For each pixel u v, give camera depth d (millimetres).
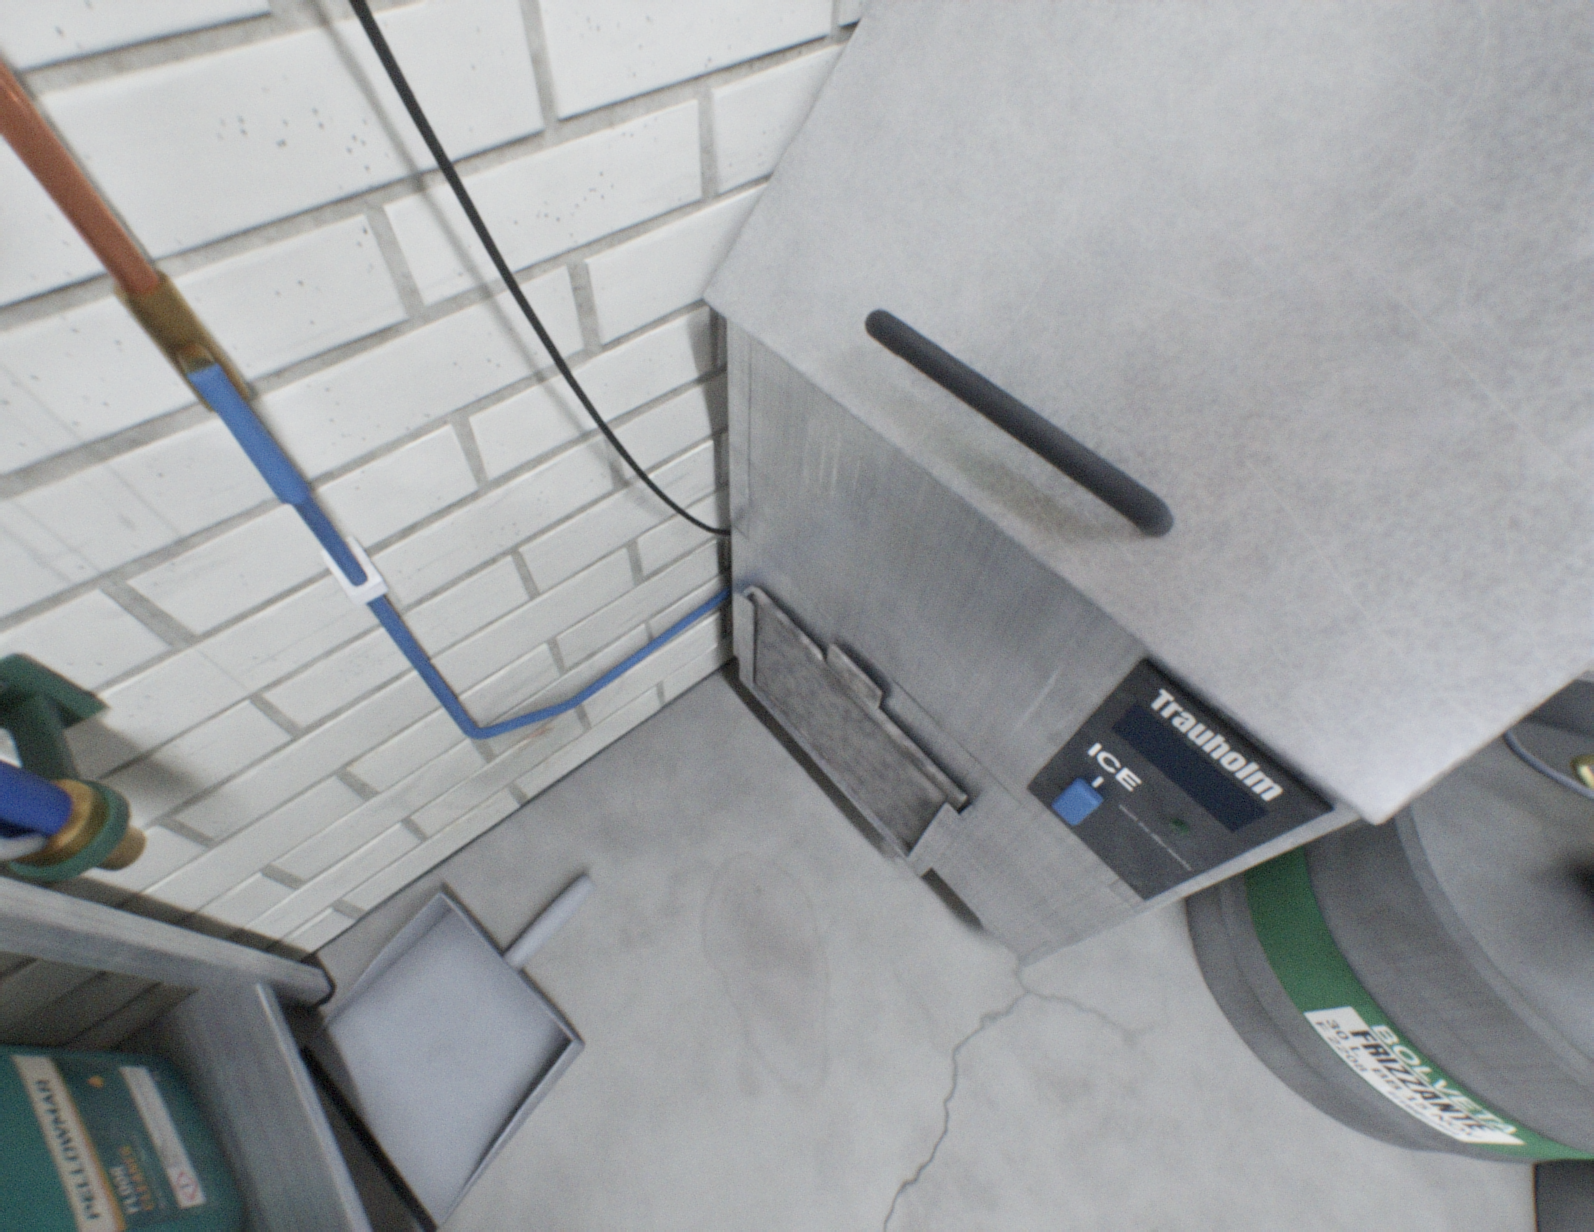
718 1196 757
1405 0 323
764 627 824
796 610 755
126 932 565
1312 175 340
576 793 988
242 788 620
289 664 563
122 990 692
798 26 483
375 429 482
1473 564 310
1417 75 321
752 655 879
